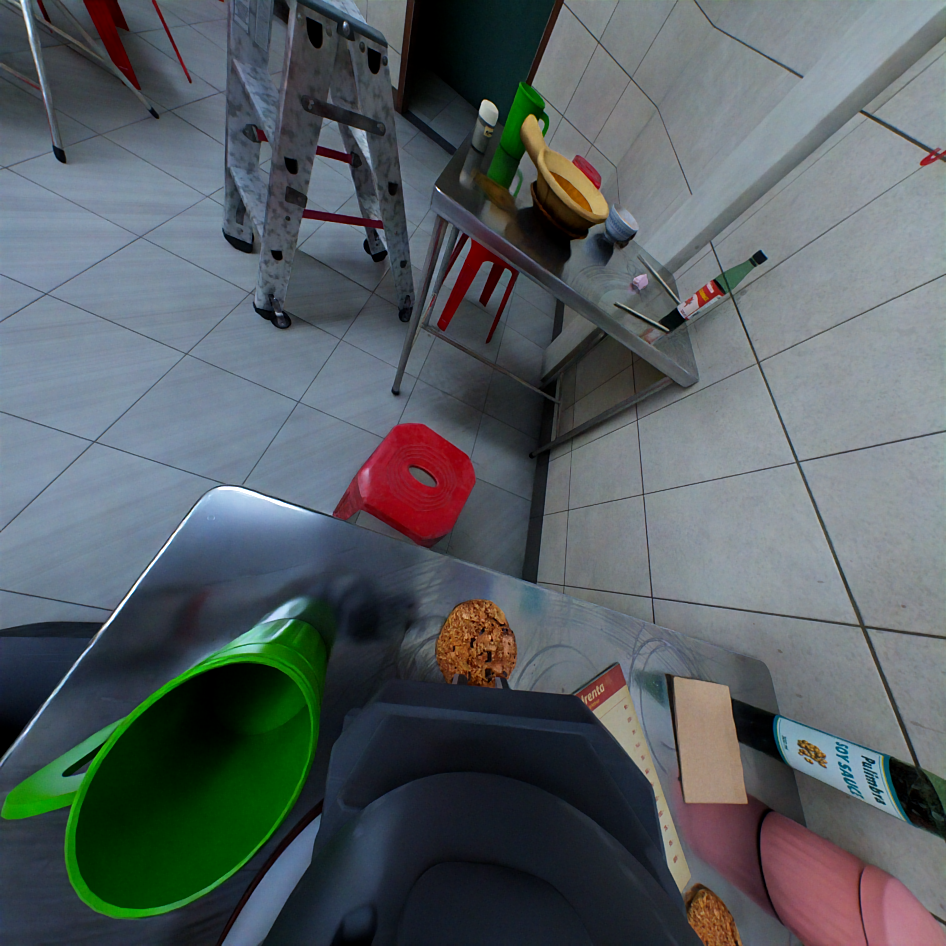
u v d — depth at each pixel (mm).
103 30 1035
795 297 613
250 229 1051
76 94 1040
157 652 175
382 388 1166
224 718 175
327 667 208
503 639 259
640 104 1728
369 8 1673
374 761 74
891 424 425
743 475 574
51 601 616
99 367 792
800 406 533
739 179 821
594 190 655
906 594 361
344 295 1249
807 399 527
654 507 727
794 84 836
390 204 872
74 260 855
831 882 271
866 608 384
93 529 679
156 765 125
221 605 195
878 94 615
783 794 357
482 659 245
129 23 1261
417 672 231
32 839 137
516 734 88
